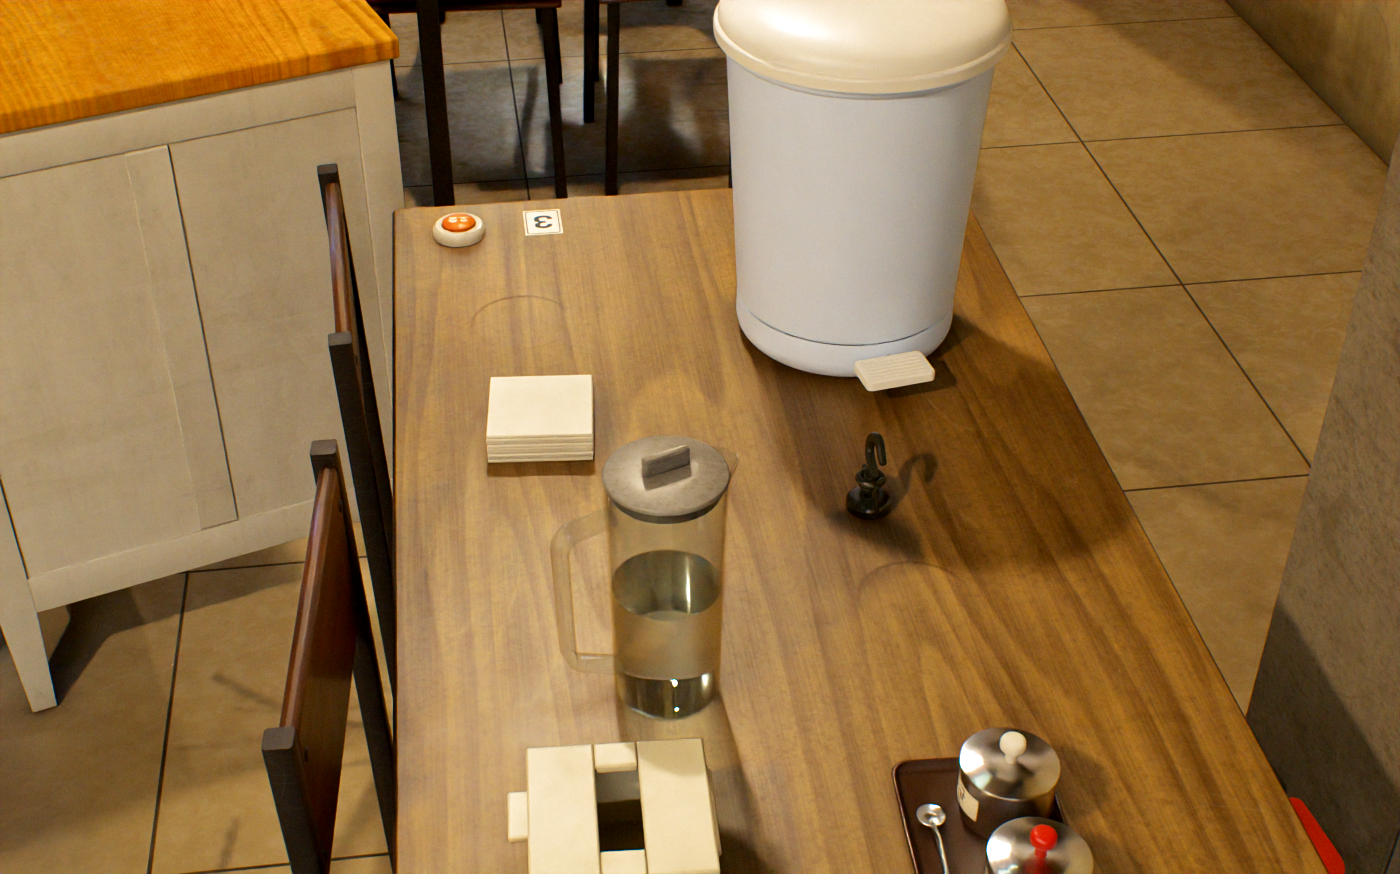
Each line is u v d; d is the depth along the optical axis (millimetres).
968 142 1751
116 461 2334
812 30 1661
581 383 1822
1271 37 4272
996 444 1790
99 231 2151
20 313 2165
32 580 2372
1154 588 1612
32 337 2188
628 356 1923
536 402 1795
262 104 2148
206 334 2290
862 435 1804
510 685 1518
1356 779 1794
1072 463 1764
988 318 1979
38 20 2212
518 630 1573
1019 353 1922
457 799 1414
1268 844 1371
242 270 2262
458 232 2115
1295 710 1919
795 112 1696
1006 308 1996
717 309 1999
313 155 2218
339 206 1933
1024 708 1491
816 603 1599
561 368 1906
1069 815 1396
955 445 1789
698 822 1275
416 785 1427
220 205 2201
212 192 2187
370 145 2238
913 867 1356
